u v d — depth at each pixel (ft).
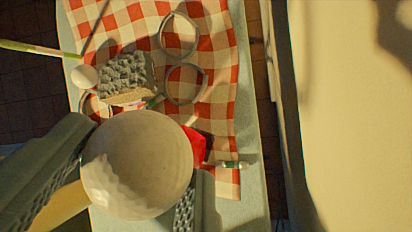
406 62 0.299
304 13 0.863
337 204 0.719
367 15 0.387
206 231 0.247
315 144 0.950
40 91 4.981
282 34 1.661
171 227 1.389
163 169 0.248
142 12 1.295
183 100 1.290
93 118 1.435
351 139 0.531
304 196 1.508
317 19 0.696
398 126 0.335
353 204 0.570
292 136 1.809
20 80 5.077
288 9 1.240
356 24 0.433
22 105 5.132
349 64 0.490
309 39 0.833
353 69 0.472
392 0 0.313
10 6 4.945
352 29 0.454
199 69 1.202
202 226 0.252
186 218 0.268
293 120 1.617
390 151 0.365
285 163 3.114
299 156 1.521
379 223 0.436
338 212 0.719
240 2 1.179
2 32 5.062
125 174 0.235
